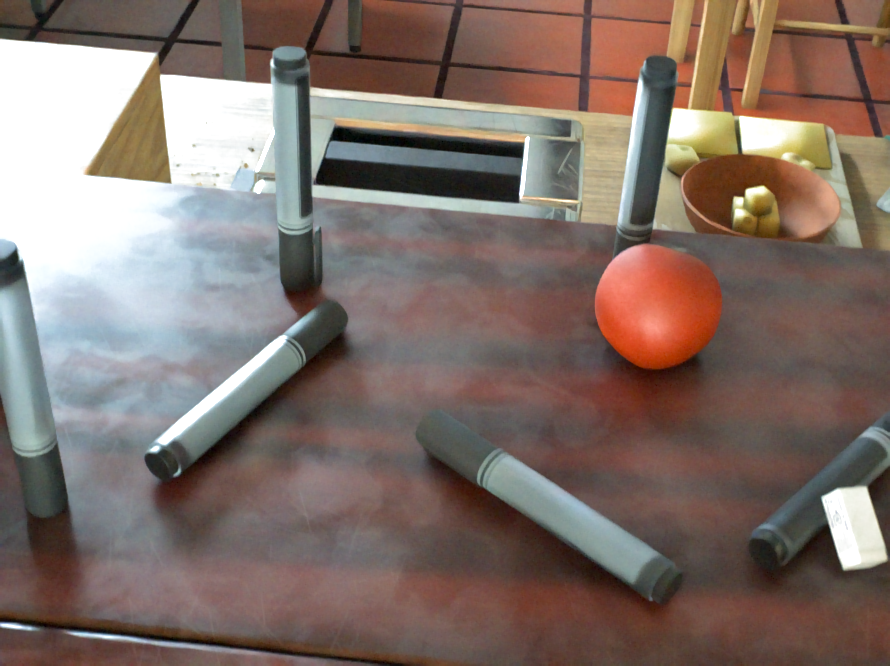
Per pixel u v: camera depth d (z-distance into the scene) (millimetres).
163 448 599
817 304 735
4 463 612
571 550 585
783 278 753
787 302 735
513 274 745
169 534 582
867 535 574
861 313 730
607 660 539
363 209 791
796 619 559
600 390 670
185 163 1285
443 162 965
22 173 807
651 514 604
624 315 660
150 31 3485
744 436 648
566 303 726
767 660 542
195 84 1410
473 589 565
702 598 566
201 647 536
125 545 576
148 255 745
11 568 563
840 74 3455
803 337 711
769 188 1216
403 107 1022
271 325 700
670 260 665
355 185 975
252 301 716
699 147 1298
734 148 1299
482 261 754
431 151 977
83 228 763
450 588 565
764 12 3128
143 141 1052
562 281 742
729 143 1306
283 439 633
